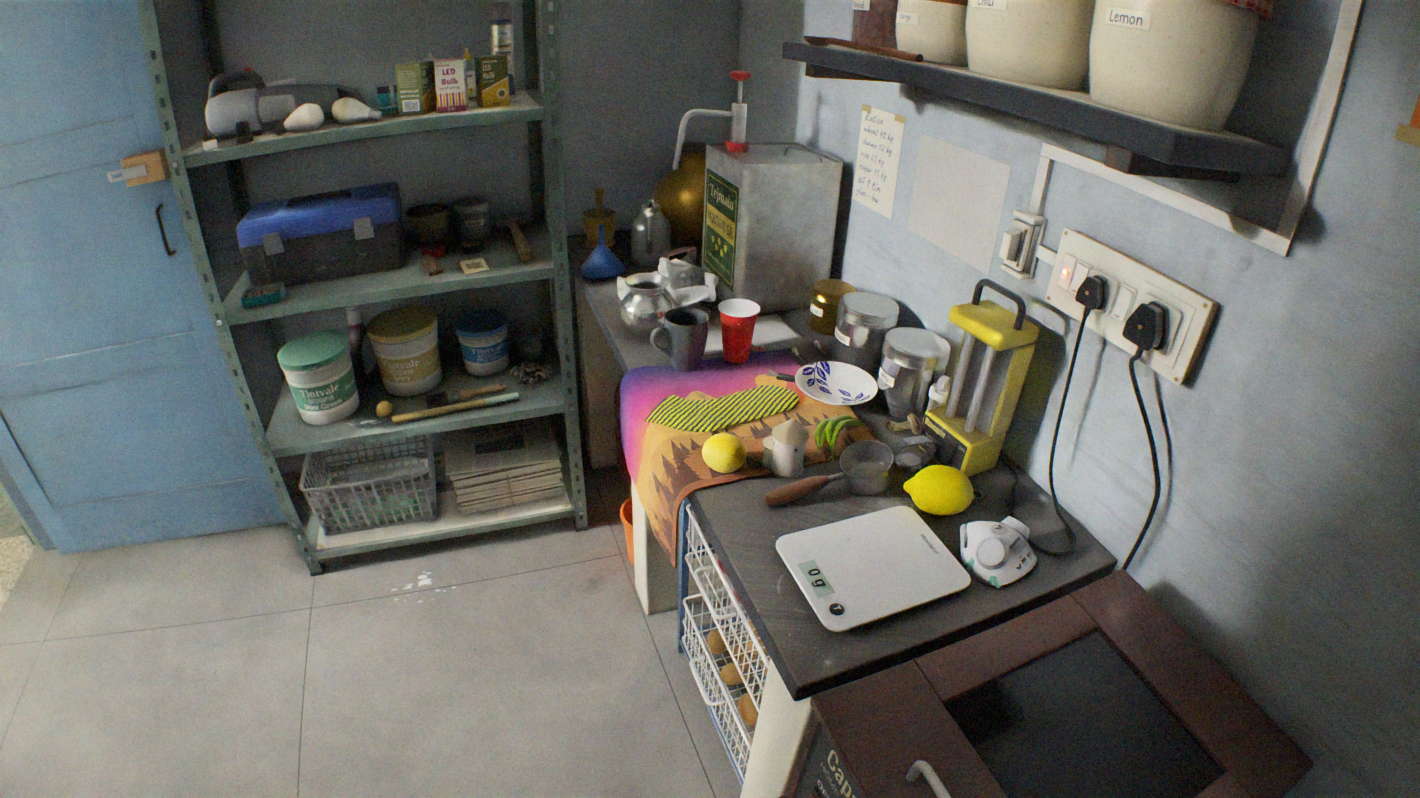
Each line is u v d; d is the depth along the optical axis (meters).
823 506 0.948
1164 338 0.690
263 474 1.824
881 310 1.221
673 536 1.017
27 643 1.390
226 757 1.247
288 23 1.365
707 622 1.720
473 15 1.518
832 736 0.576
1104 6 0.523
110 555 1.732
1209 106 0.493
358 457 2.000
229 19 1.304
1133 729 0.627
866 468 1.001
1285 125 0.522
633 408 1.187
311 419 1.624
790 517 0.927
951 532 0.900
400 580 1.789
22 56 1.039
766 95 1.683
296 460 2.003
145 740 1.236
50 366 1.412
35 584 1.576
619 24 1.650
